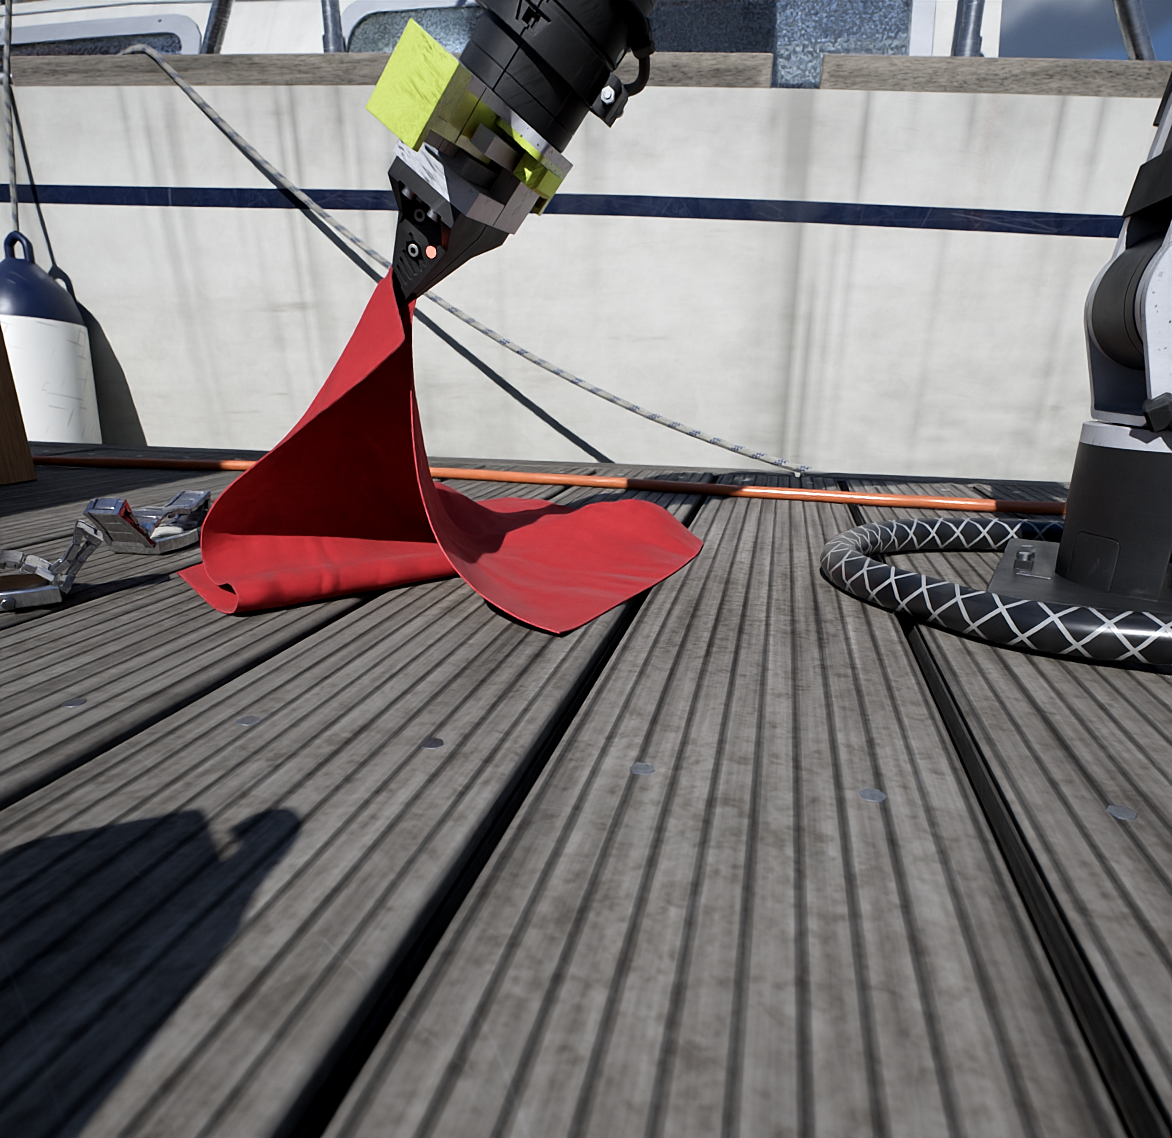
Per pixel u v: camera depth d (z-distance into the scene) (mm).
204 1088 125
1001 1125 121
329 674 290
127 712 257
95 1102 122
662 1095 125
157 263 1223
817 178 1032
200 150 1148
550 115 348
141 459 813
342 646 319
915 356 1097
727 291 1099
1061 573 379
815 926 163
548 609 364
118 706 261
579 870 181
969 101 984
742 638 335
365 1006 147
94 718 252
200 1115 121
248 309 1222
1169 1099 127
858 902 171
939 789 217
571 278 1123
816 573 443
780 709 267
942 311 1071
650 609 373
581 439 1221
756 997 145
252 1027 136
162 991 144
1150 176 337
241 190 1156
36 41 1616
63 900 168
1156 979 152
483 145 326
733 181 1047
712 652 319
